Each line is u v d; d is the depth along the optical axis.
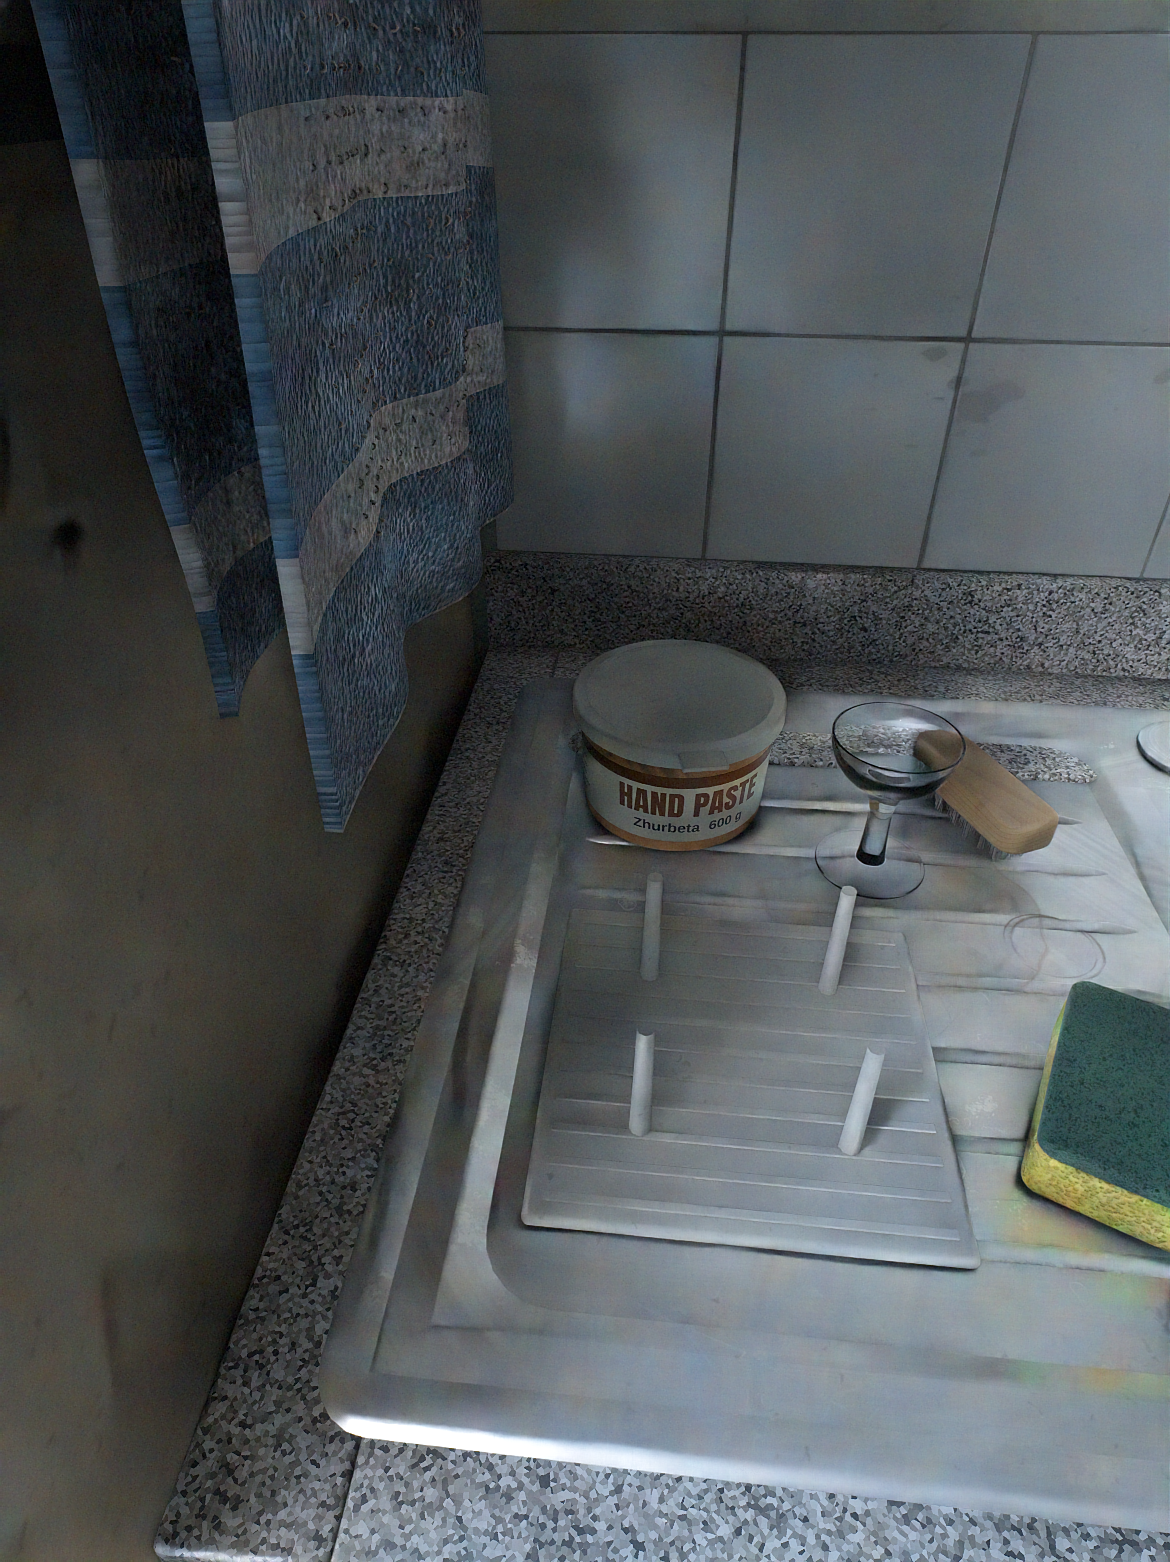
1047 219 0.552
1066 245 0.559
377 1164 0.387
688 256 0.582
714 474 0.656
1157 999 0.461
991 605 0.678
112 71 0.185
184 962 0.320
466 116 0.315
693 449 0.648
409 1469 0.302
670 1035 0.434
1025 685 0.691
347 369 0.220
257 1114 0.389
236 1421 0.313
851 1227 0.361
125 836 0.280
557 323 0.611
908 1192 0.372
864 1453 0.303
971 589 0.673
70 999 0.258
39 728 0.238
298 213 0.190
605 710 0.526
